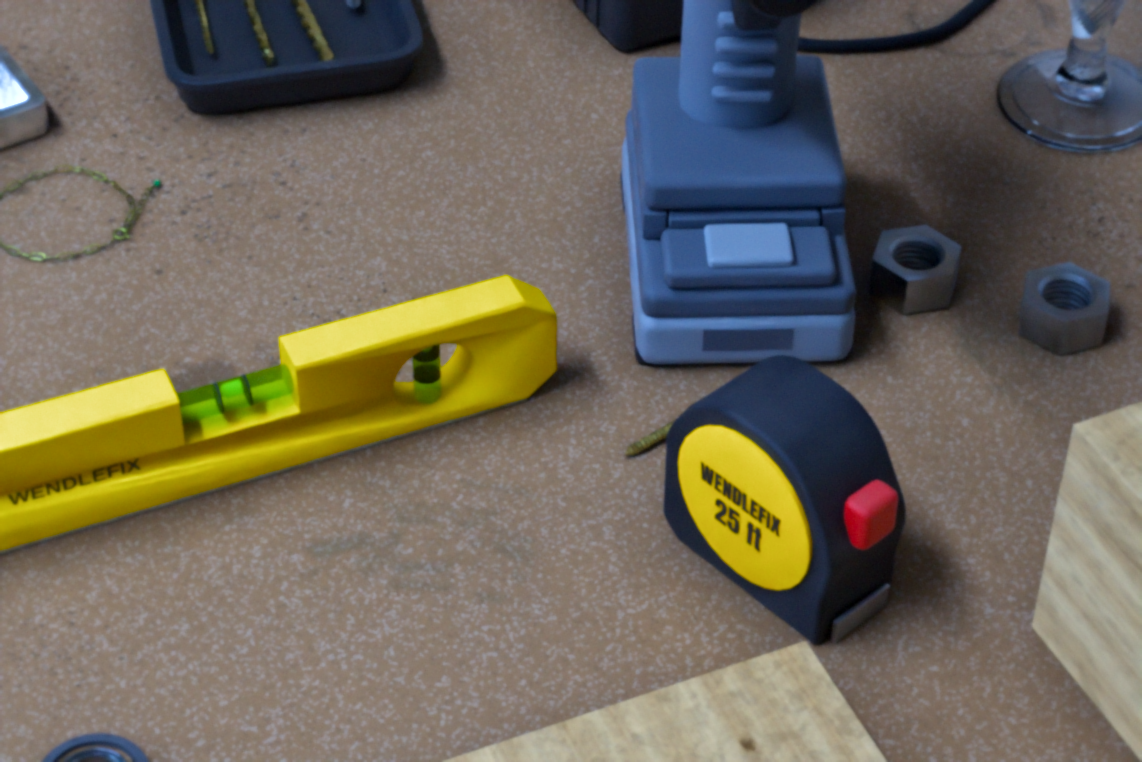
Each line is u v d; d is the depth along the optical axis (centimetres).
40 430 76.3
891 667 75.0
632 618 76.5
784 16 72.6
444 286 88.8
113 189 93.1
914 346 86.4
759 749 70.1
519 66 99.5
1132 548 69.2
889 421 83.5
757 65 83.4
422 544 78.9
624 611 76.7
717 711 71.2
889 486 73.0
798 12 72.5
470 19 102.1
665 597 77.2
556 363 83.6
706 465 75.0
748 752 70.0
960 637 76.0
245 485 80.9
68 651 75.3
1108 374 85.3
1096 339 86.1
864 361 85.8
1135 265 90.0
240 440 79.6
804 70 88.6
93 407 77.1
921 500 80.5
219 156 94.8
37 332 86.8
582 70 99.3
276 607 76.8
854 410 73.6
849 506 72.4
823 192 84.0
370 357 79.7
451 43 100.8
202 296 88.3
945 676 74.7
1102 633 72.2
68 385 84.6
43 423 76.5
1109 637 71.9
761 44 82.3
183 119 96.6
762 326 84.1
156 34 97.9
